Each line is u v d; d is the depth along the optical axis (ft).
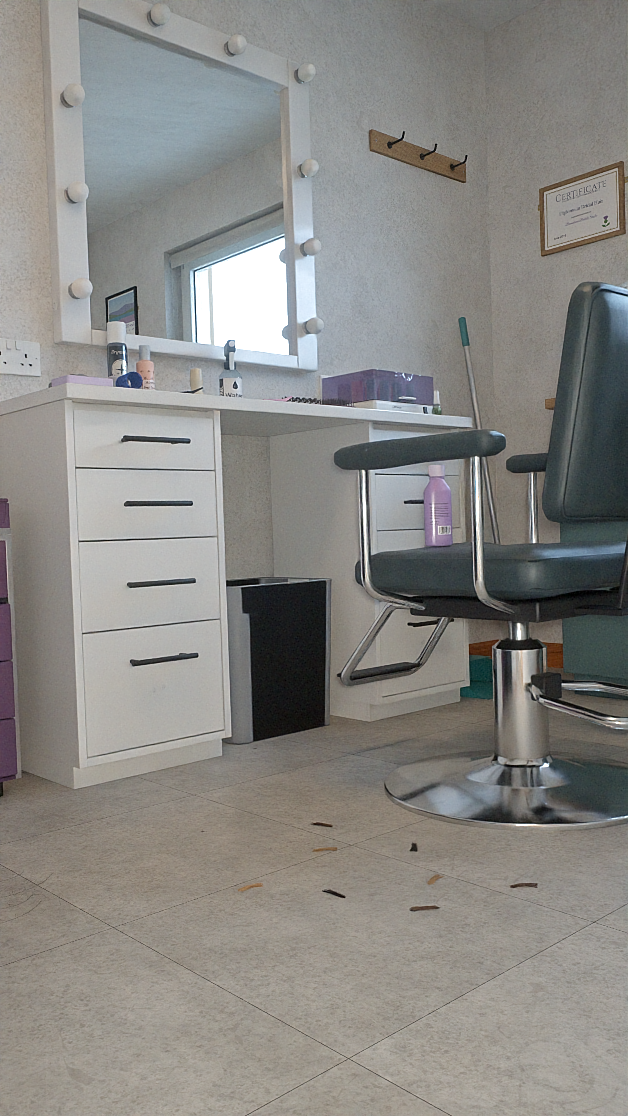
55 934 4.199
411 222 10.944
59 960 3.939
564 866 4.819
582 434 5.099
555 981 3.616
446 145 11.362
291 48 9.719
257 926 4.212
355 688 8.685
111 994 3.631
